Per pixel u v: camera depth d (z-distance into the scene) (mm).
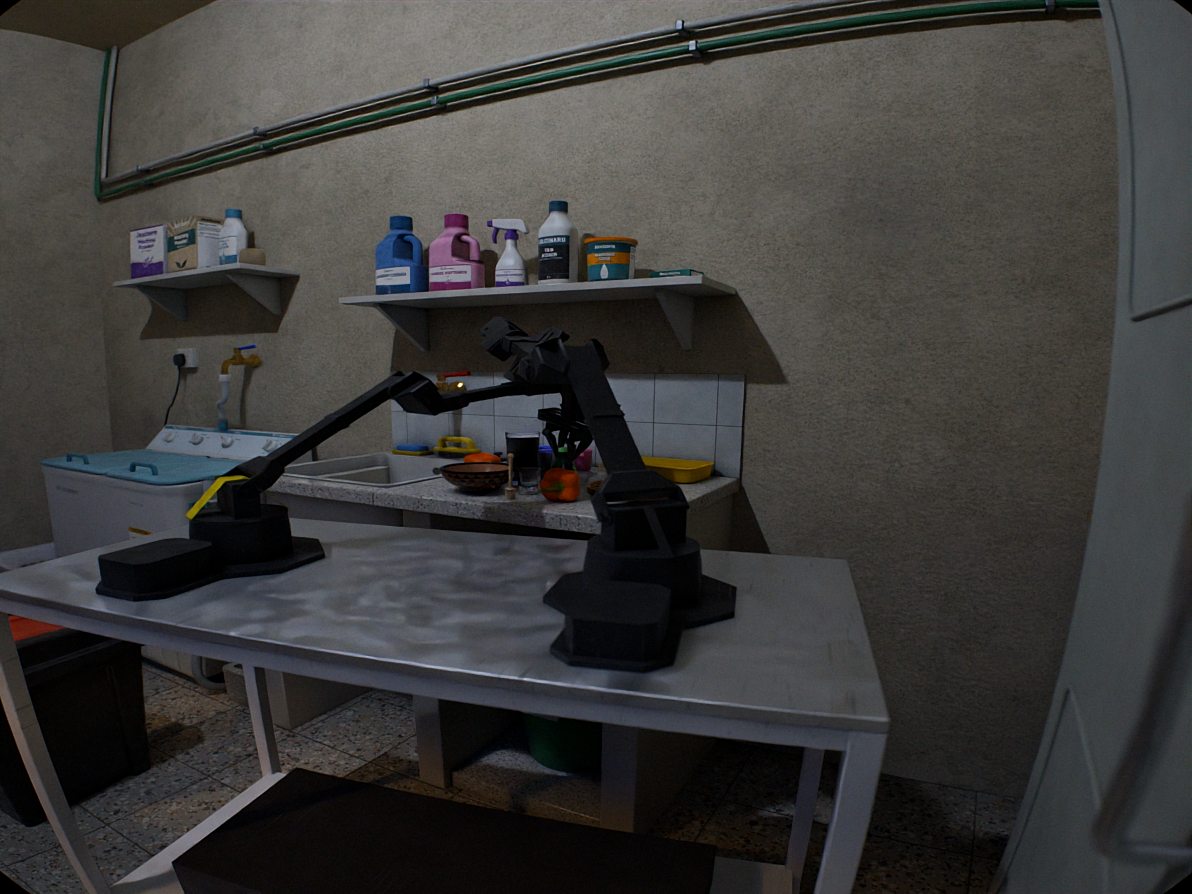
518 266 1576
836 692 537
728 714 521
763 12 1310
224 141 2113
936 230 1279
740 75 1395
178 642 665
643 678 566
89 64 2396
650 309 1574
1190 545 186
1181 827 215
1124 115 445
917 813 1317
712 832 1281
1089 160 1135
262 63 2047
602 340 1641
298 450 926
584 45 1499
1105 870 277
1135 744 198
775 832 1276
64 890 960
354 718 1729
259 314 2193
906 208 1296
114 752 1353
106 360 2688
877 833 1257
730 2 1373
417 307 1827
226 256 2032
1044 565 1277
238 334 2257
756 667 587
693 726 532
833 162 1343
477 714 1508
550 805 1318
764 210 1423
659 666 584
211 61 2165
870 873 1136
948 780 1412
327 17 1896
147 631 675
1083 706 443
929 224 1283
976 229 1246
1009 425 1274
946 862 1151
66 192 2451
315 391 2120
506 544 1003
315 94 1955
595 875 904
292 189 2048
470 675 576
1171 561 318
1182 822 216
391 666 596
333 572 854
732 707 519
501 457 1821
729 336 1499
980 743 1372
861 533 1433
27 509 2471
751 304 1466
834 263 1376
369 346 1988
